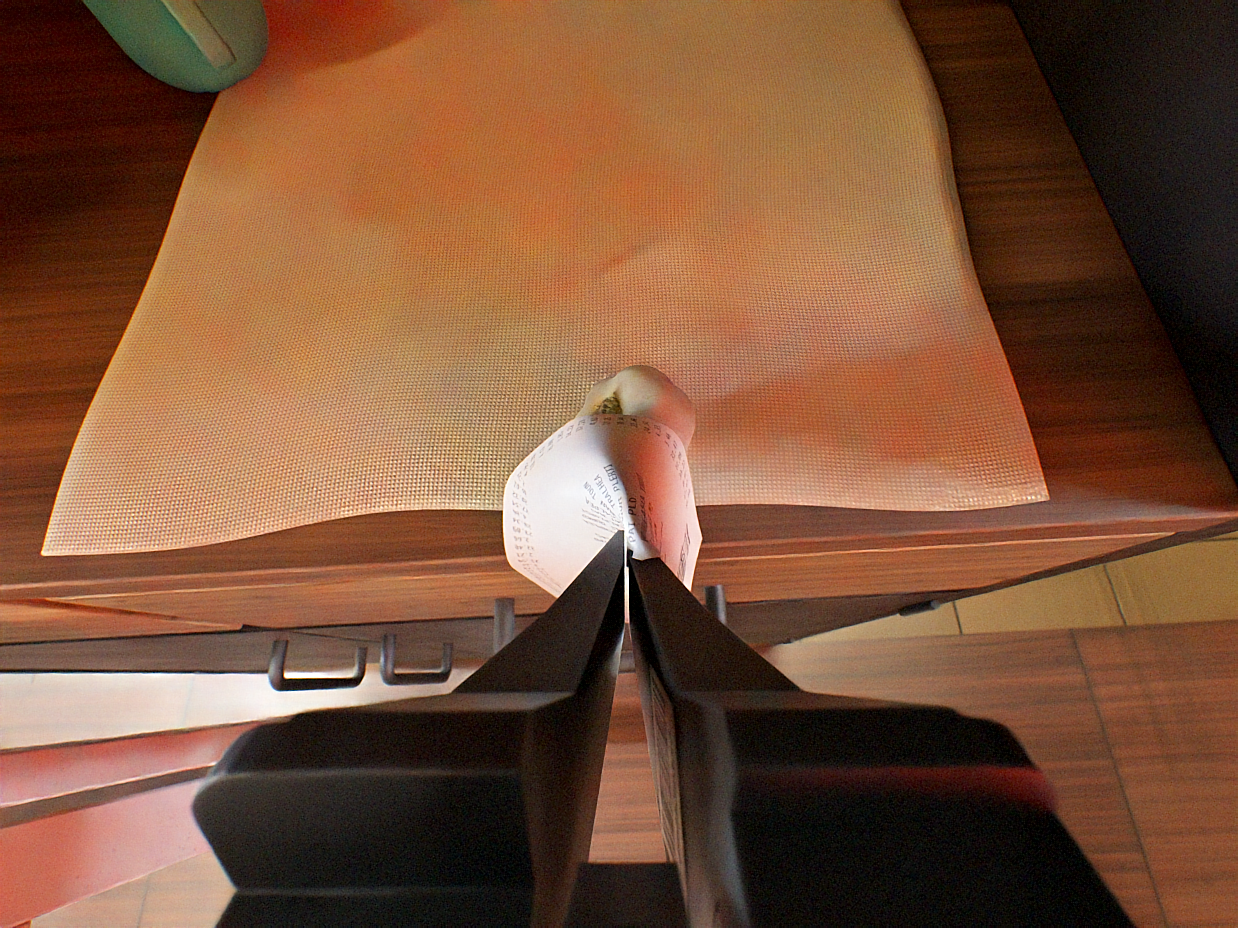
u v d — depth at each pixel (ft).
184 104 0.978
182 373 0.766
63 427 0.750
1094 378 0.700
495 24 1.010
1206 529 0.693
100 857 0.800
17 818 0.714
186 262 0.838
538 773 0.177
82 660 1.844
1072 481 0.654
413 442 0.710
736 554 0.695
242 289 0.815
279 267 0.828
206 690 3.459
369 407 0.733
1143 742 3.106
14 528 0.700
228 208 0.874
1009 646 3.319
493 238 0.827
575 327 0.763
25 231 0.886
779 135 0.875
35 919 3.066
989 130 0.860
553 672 0.242
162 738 1.882
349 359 0.763
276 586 0.751
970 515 0.645
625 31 0.985
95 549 0.678
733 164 0.857
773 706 0.168
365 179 0.885
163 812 0.903
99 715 3.438
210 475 0.707
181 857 0.934
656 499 0.447
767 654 3.371
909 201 0.809
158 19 0.842
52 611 0.851
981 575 0.985
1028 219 0.795
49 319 0.819
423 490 0.685
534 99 0.933
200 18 0.803
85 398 0.765
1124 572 3.439
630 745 3.229
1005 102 0.880
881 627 3.394
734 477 0.671
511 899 0.168
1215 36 0.639
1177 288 0.702
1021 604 3.402
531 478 0.542
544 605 1.079
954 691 3.247
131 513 0.691
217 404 0.747
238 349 0.777
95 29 1.070
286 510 0.685
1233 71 0.622
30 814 0.735
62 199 0.908
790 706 0.168
